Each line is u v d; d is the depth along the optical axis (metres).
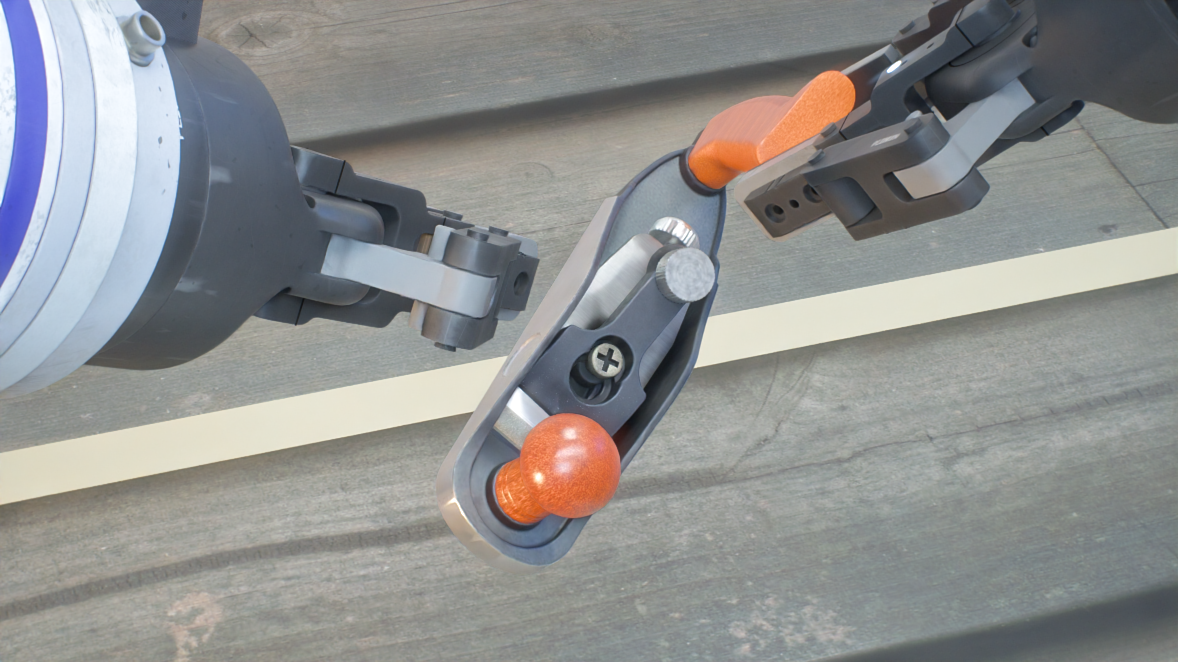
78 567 0.972
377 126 1.200
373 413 1.041
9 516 0.993
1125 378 1.062
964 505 1.001
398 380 1.057
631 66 1.240
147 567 0.972
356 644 0.941
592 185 1.164
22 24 0.483
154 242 0.518
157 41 0.515
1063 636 0.947
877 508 1.000
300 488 1.006
